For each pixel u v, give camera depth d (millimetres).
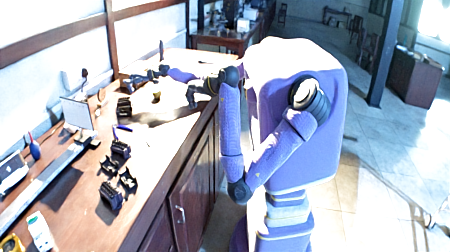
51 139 798
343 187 1997
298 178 859
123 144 765
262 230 1071
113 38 1246
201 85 707
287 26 9025
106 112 1007
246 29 2623
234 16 2796
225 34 2480
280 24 9258
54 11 814
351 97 3715
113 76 1317
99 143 808
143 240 661
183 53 1813
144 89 1233
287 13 11592
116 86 1246
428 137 2842
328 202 1848
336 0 10725
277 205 1081
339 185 2017
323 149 817
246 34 2558
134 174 713
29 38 697
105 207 590
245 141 2482
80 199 595
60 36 860
